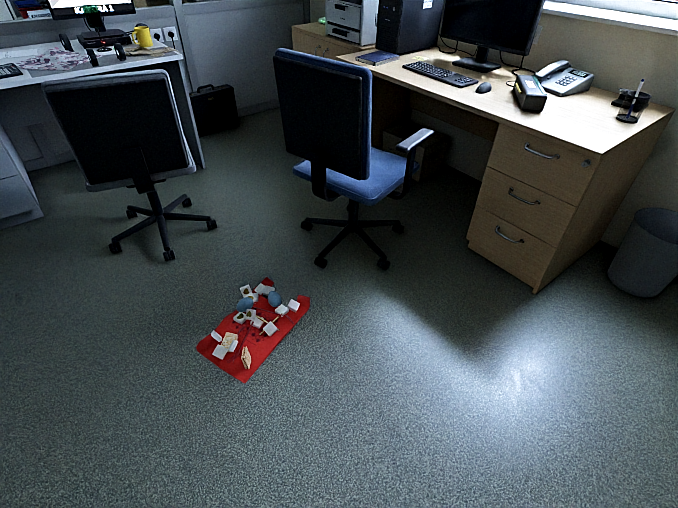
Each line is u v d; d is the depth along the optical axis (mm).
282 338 1649
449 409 1425
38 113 2478
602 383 1514
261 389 1473
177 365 1545
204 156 2867
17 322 1693
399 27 2148
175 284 1880
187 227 2220
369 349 1616
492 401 1451
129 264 1981
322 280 1916
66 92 1385
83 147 1528
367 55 2192
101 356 1571
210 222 2181
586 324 1733
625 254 1826
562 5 1990
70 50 2223
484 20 1994
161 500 1191
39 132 2584
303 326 1701
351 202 1973
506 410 1425
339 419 1390
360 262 2019
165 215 2112
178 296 1822
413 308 1788
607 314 1779
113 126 1522
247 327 1673
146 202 2404
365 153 1482
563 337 1678
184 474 1247
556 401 1455
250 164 2787
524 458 1300
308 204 2415
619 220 2071
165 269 1958
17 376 1498
